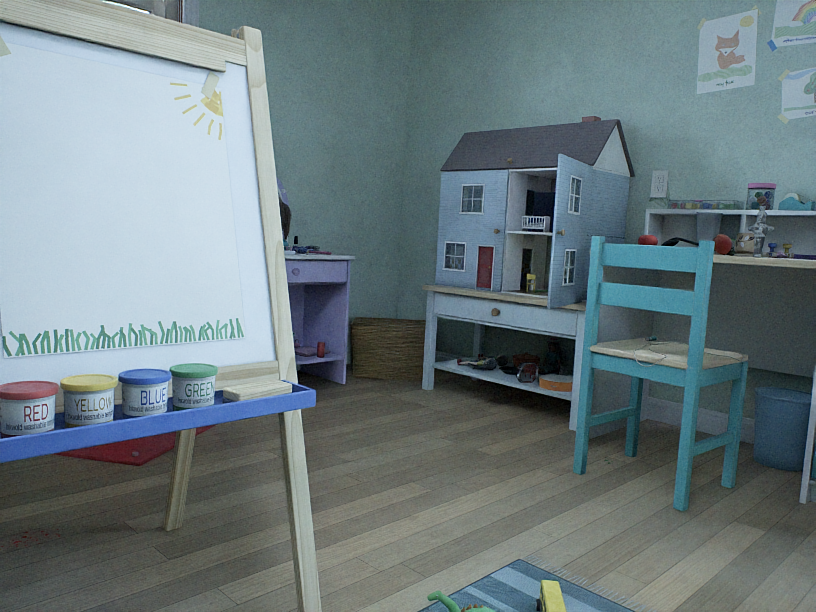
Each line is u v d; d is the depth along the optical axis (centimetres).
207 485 188.9
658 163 281.2
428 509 180.4
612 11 293.0
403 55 376.6
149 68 113.3
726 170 262.2
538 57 320.5
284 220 299.7
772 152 250.5
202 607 128.8
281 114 324.7
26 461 200.0
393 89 374.2
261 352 121.9
